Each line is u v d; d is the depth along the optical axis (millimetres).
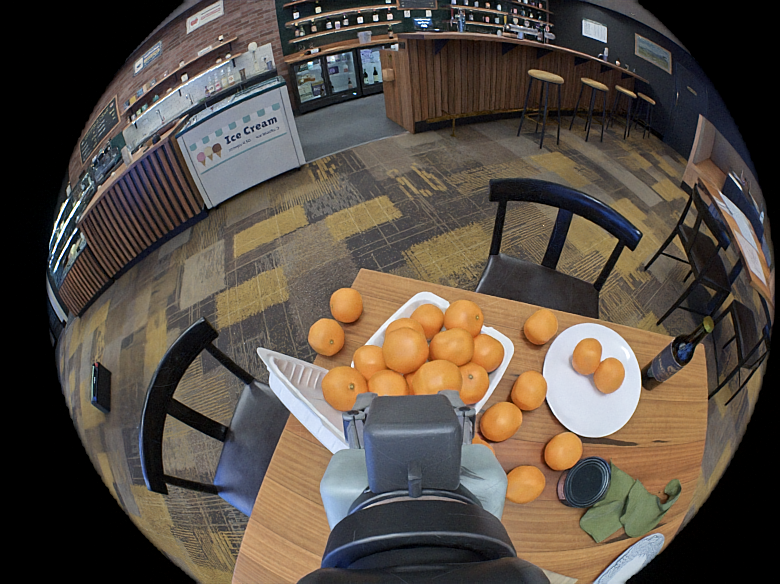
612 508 252
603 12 2242
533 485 284
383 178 2116
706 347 1049
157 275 1721
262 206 2056
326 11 2605
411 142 2486
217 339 1352
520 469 311
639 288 1382
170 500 723
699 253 928
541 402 367
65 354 1141
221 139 1692
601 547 217
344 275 1564
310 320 1405
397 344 358
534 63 2358
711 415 771
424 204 1888
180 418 494
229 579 482
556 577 198
